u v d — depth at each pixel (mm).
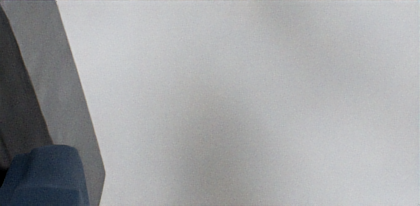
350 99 355
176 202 342
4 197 182
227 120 344
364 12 354
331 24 351
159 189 340
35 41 227
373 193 361
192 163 342
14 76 213
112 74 332
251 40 344
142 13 333
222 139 344
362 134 358
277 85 348
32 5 227
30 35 224
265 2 344
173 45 337
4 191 184
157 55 336
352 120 356
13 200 178
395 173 363
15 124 211
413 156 364
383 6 355
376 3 355
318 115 353
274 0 345
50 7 239
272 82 347
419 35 360
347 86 355
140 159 338
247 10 342
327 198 357
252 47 344
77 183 197
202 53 340
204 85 341
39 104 224
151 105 337
